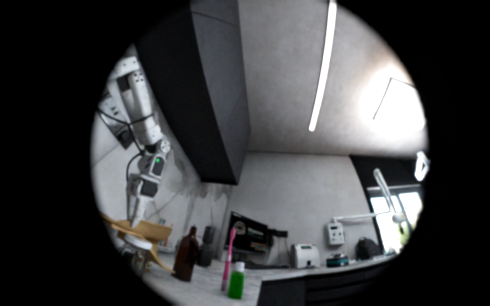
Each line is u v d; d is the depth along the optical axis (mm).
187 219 845
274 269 879
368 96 1376
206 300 153
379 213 1312
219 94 585
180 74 443
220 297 183
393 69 1005
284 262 1215
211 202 1270
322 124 1848
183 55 384
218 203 1454
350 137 1939
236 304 162
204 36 364
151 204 532
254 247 1205
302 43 1100
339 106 1585
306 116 1789
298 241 1369
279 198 1787
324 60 1184
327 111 1676
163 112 592
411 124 1196
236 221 1189
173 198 712
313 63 1245
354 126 1771
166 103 550
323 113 1710
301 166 2156
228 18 522
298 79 1419
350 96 1444
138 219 160
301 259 1012
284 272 708
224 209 1654
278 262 1220
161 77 447
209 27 377
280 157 2320
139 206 162
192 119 619
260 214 1642
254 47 1194
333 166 2112
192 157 861
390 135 1736
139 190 162
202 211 1078
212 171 964
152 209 535
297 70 1339
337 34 944
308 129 1952
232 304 160
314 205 1672
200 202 1051
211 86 495
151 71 421
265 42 1143
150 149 212
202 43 365
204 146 764
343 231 1327
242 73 965
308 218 1556
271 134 2112
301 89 1508
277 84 1502
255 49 1210
